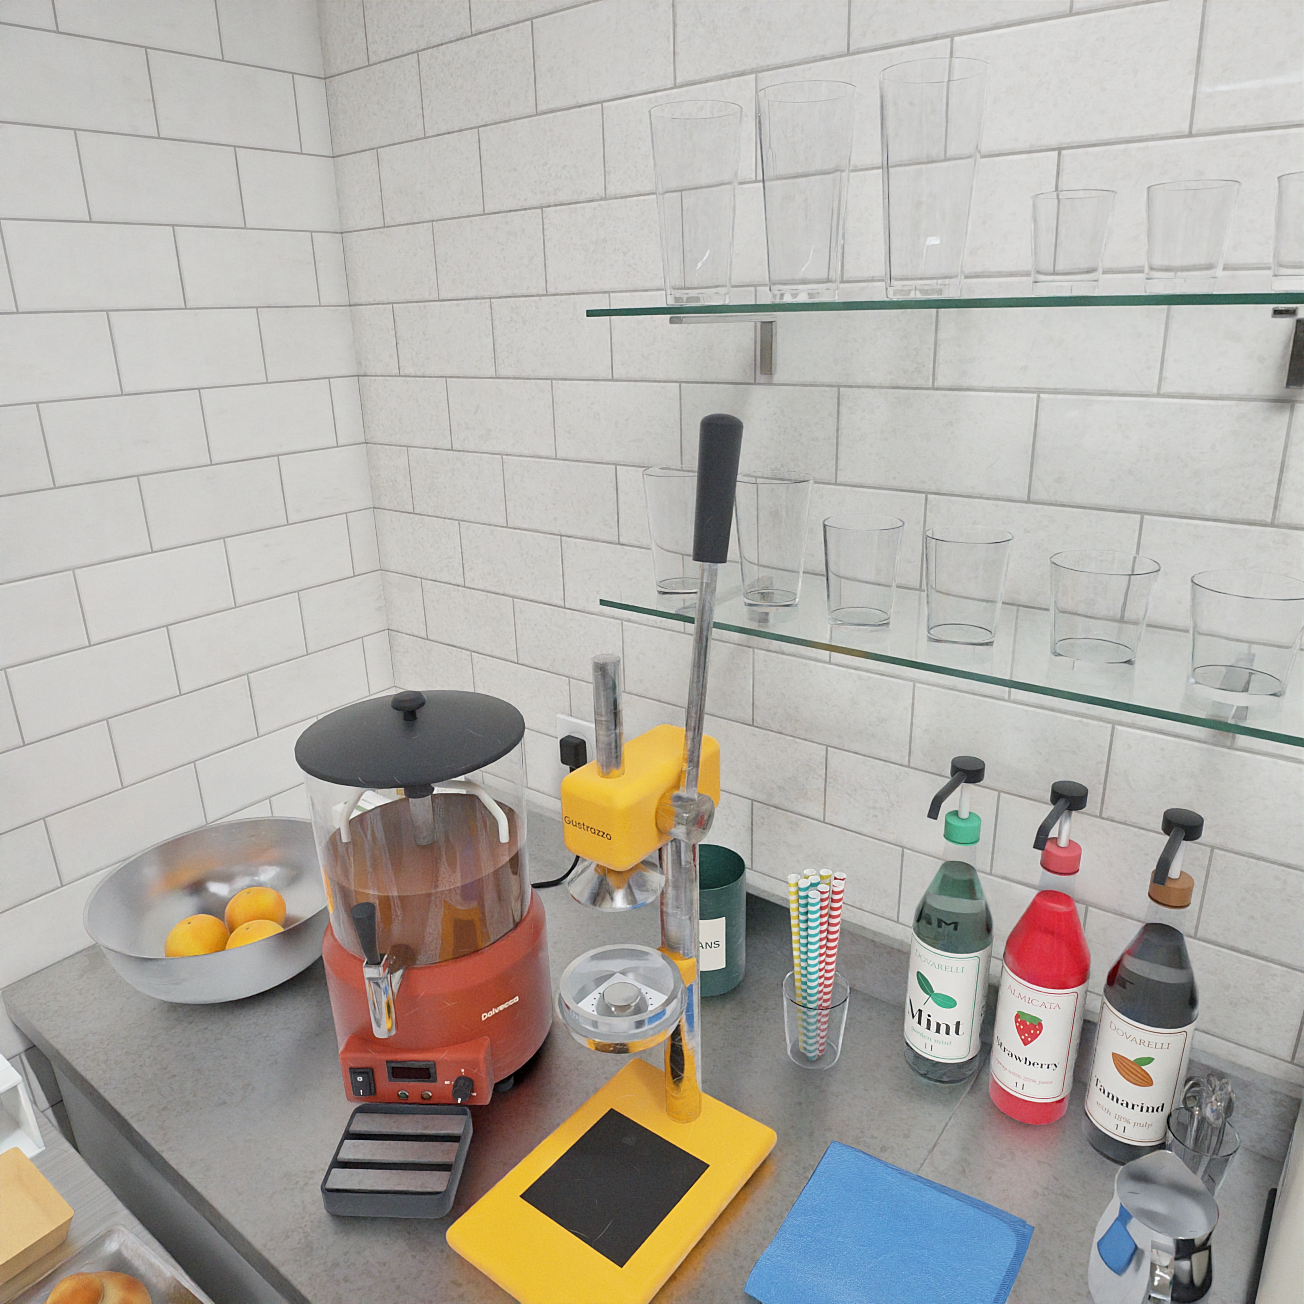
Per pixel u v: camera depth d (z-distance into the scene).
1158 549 0.837
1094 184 0.789
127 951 1.186
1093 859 0.951
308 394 1.382
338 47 1.276
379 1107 0.962
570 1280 0.780
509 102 1.130
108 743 1.242
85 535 1.174
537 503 1.284
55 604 1.161
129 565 1.224
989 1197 0.875
